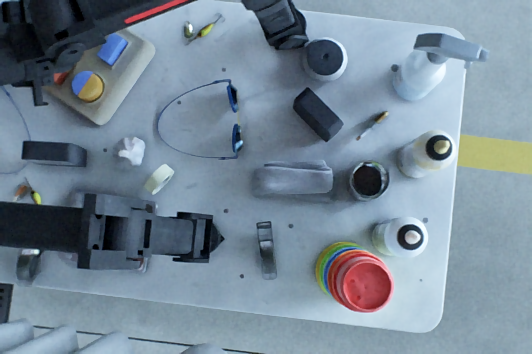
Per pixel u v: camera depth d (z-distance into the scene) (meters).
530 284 1.952
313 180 1.198
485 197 1.975
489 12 2.022
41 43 0.808
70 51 0.833
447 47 0.995
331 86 1.255
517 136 1.990
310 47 1.231
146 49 1.243
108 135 1.249
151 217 0.892
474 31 2.017
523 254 1.960
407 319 1.217
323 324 1.946
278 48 1.252
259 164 1.243
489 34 2.016
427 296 1.221
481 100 1.999
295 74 1.257
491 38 2.015
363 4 2.026
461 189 1.977
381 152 1.244
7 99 1.256
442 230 1.231
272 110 1.251
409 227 1.046
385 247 1.113
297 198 1.237
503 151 1.986
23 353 1.495
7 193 1.241
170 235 0.984
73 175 1.243
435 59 1.041
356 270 0.891
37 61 0.861
